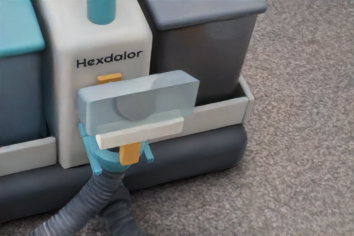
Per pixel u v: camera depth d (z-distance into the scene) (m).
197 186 0.811
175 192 0.802
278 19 1.021
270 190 0.820
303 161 0.854
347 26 1.029
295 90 0.931
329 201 0.819
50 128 0.733
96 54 0.587
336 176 0.845
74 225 0.677
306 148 0.868
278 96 0.920
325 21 1.031
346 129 0.896
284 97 0.920
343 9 1.054
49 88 0.679
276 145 0.865
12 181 0.701
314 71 0.959
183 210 0.788
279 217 0.797
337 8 1.054
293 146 0.867
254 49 0.974
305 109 0.911
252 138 0.868
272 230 0.784
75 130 0.665
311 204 0.814
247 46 0.976
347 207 0.817
